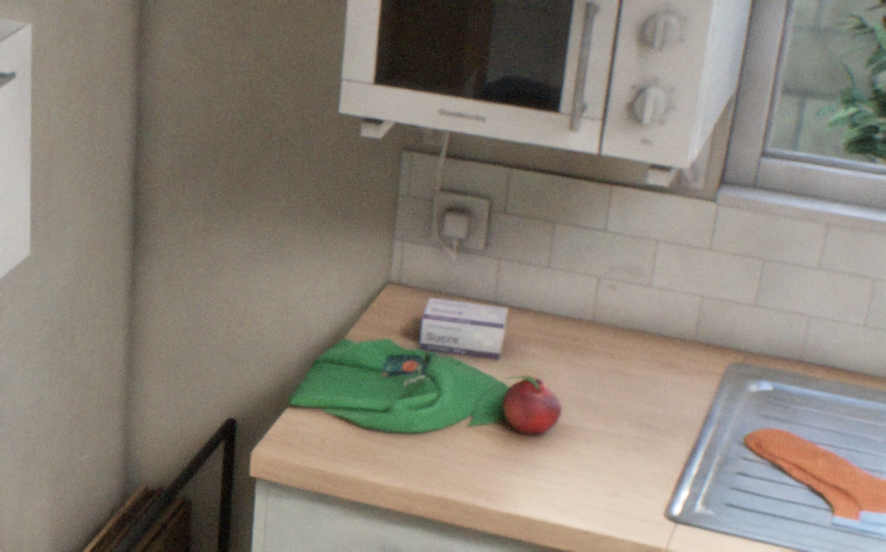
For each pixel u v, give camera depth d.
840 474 2.745
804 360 3.045
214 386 3.522
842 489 2.711
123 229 3.425
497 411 2.903
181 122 3.344
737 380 2.992
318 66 3.200
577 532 2.636
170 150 3.374
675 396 2.952
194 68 3.295
